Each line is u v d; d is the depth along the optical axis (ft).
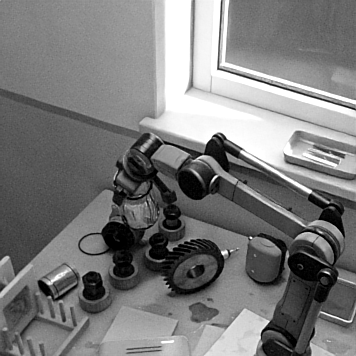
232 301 4.061
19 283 3.384
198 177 2.607
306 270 2.464
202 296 4.054
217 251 3.890
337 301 4.143
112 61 3.982
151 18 3.681
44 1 3.854
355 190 3.903
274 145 4.157
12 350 3.466
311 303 2.745
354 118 4.307
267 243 4.070
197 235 4.503
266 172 2.660
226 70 4.505
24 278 3.418
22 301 3.474
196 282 3.986
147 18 3.690
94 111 4.314
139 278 4.092
